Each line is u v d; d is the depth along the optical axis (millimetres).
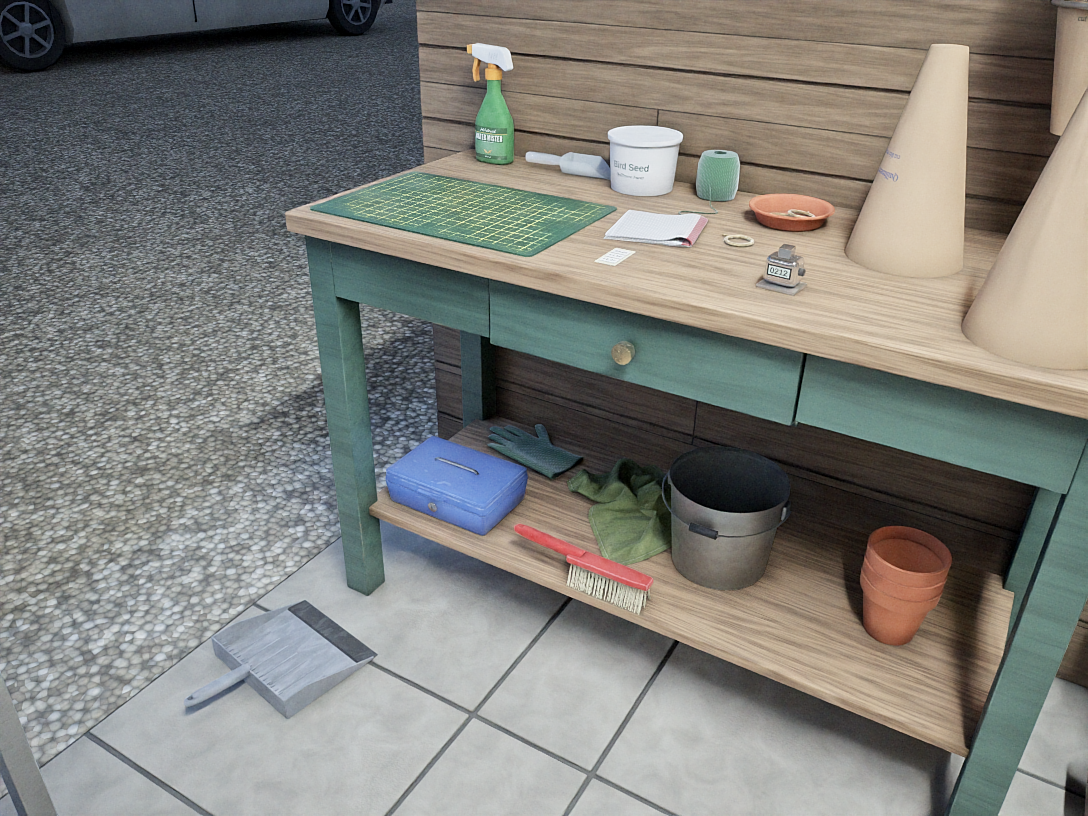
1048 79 1331
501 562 1682
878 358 1074
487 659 1756
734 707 1657
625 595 1565
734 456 1690
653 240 1379
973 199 1452
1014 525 1644
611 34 1652
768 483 1660
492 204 1546
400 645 1786
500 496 1749
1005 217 1438
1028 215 1007
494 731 1603
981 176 1431
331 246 1523
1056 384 982
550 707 1653
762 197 1519
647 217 1477
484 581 1960
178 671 1719
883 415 1132
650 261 1311
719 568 1583
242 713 1632
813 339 1107
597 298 1248
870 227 1288
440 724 1615
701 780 1516
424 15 1843
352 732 1597
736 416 1856
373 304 1529
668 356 1257
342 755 1553
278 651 1761
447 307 1443
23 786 1041
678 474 1665
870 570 1450
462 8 1791
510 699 1668
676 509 1594
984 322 1056
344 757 1550
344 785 1500
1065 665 1707
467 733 1598
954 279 1260
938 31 1378
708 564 1586
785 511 1550
